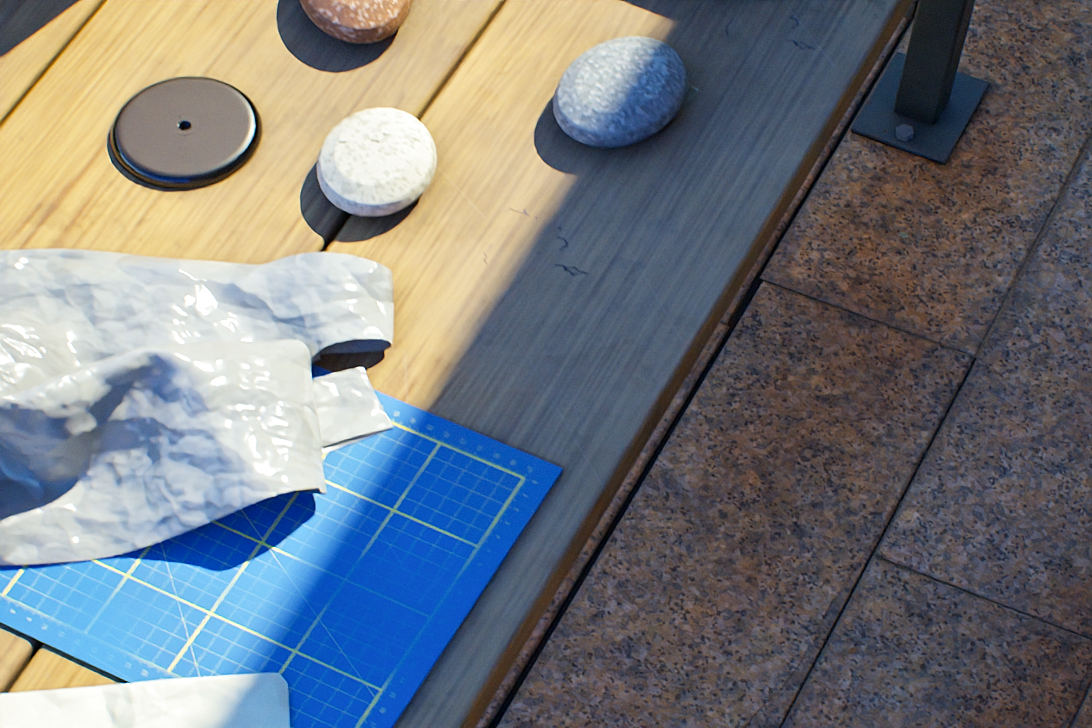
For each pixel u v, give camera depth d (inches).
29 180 53.39
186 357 47.83
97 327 50.91
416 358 50.91
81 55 55.30
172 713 46.41
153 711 46.44
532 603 47.87
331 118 54.32
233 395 47.84
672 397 51.61
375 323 50.44
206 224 52.75
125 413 48.33
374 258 52.28
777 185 53.35
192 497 47.69
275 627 47.43
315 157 53.74
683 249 52.42
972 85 91.41
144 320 50.62
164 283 51.14
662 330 51.30
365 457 49.49
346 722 46.35
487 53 55.34
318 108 54.48
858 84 55.82
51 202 53.07
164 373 47.94
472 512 48.81
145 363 47.83
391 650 47.17
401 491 49.07
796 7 56.10
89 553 48.21
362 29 54.50
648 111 53.09
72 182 53.36
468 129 54.16
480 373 50.71
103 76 54.97
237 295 51.09
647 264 52.21
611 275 52.05
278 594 47.81
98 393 47.44
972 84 91.43
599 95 53.09
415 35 55.62
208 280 51.29
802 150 53.87
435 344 51.10
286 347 49.50
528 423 50.06
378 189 52.00
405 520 48.71
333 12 54.55
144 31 55.69
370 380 50.62
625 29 55.73
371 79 54.93
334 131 52.99
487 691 47.23
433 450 49.59
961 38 86.09
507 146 53.91
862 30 55.74
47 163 53.64
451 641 47.40
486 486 49.14
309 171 53.53
